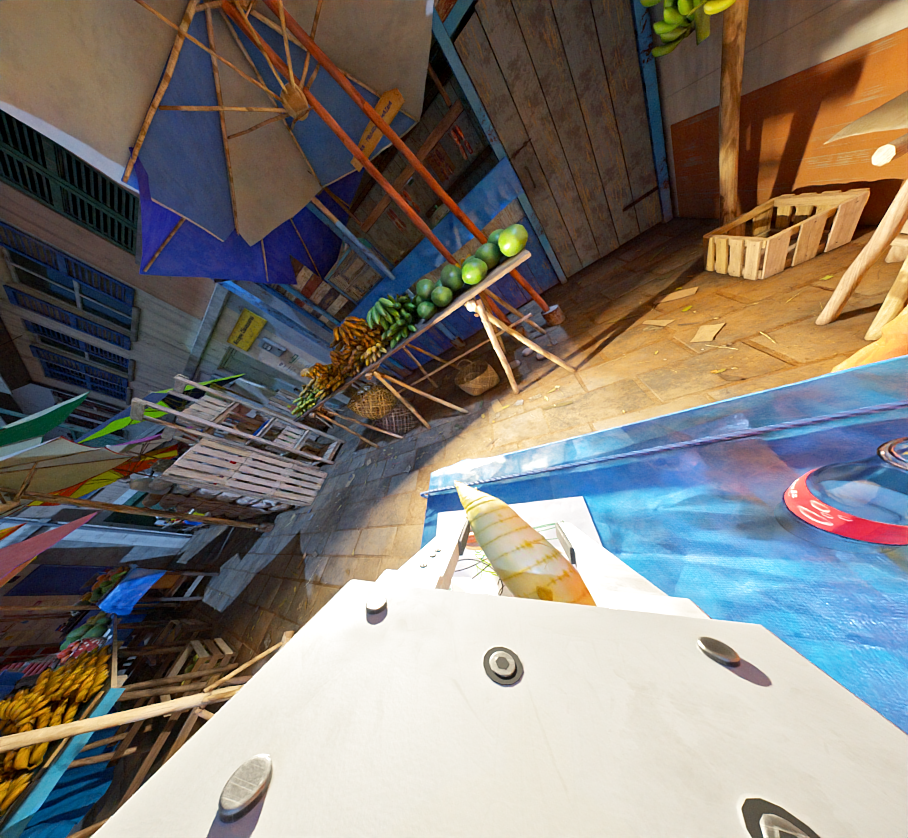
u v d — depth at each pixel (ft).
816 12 2.809
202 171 4.551
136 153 3.708
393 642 0.188
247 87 4.106
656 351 4.248
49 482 7.525
